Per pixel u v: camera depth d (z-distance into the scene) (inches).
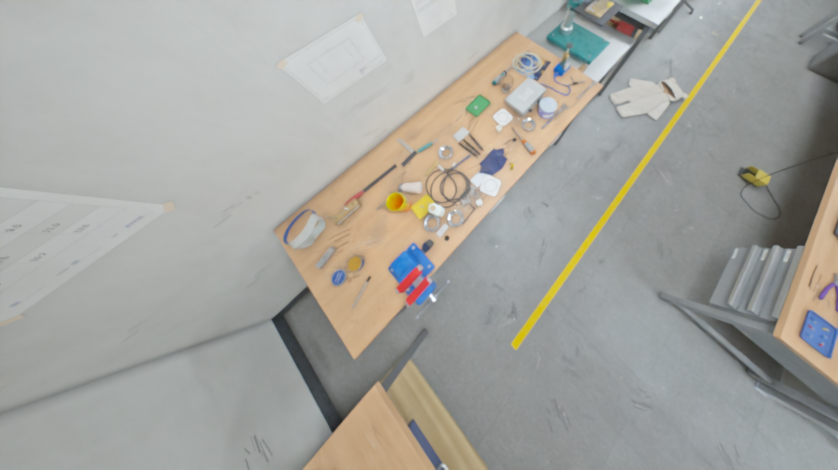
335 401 58.97
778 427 55.75
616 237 73.51
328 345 63.62
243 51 23.77
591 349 62.32
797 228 73.69
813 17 111.88
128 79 19.47
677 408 57.39
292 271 55.96
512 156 47.60
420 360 61.99
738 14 113.60
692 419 56.56
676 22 112.08
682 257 70.90
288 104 30.43
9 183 18.38
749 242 72.28
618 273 69.46
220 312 46.23
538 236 74.02
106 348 33.22
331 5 26.94
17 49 15.32
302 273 39.56
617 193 79.15
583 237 73.68
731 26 110.36
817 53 102.73
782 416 56.50
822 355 35.55
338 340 64.03
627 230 74.30
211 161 27.99
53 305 25.47
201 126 25.12
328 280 39.06
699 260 70.49
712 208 76.62
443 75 51.05
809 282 39.41
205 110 24.51
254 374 50.97
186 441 37.40
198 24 20.40
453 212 43.01
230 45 22.77
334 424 55.48
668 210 76.59
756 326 41.98
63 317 26.88
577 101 52.79
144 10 17.94
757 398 57.88
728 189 79.06
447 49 46.61
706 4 116.91
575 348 62.46
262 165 33.13
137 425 35.09
